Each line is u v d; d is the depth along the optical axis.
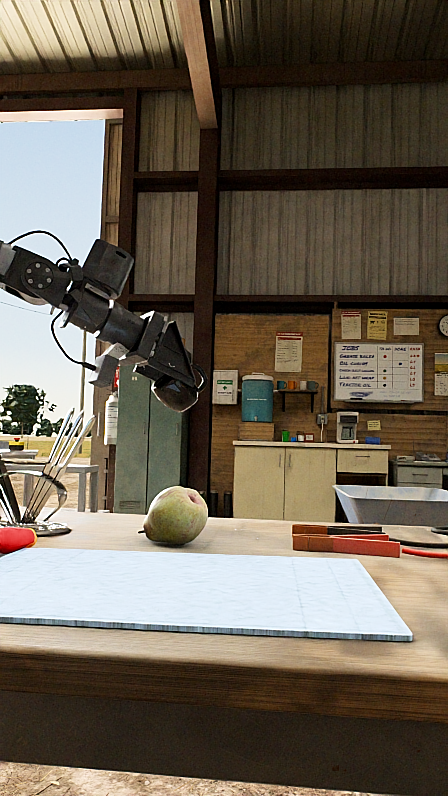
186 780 1.605
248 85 6.838
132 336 0.895
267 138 6.918
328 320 6.492
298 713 0.391
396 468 5.677
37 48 6.836
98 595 0.489
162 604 0.467
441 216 6.661
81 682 0.371
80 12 6.358
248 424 6.158
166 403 0.941
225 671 0.363
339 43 6.553
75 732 0.405
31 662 0.375
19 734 0.408
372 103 6.824
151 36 6.570
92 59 6.917
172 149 7.023
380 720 0.386
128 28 6.489
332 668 0.359
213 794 1.545
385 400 6.305
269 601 0.485
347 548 0.736
